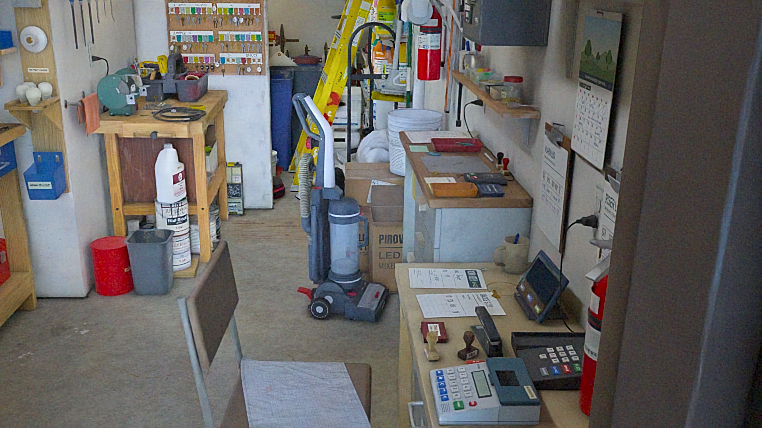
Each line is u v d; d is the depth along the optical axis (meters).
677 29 0.178
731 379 0.170
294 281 3.869
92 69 3.741
